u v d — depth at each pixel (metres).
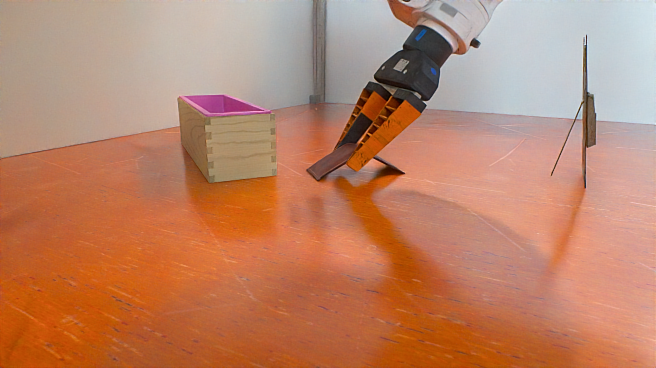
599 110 1.095
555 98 1.136
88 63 0.746
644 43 1.015
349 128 0.590
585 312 0.263
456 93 1.254
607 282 0.298
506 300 0.276
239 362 0.218
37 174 0.559
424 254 0.341
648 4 0.993
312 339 0.237
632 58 1.034
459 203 0.460
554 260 0.331
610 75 1.064
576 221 0.411
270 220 0.409
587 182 0.543
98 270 0.310
